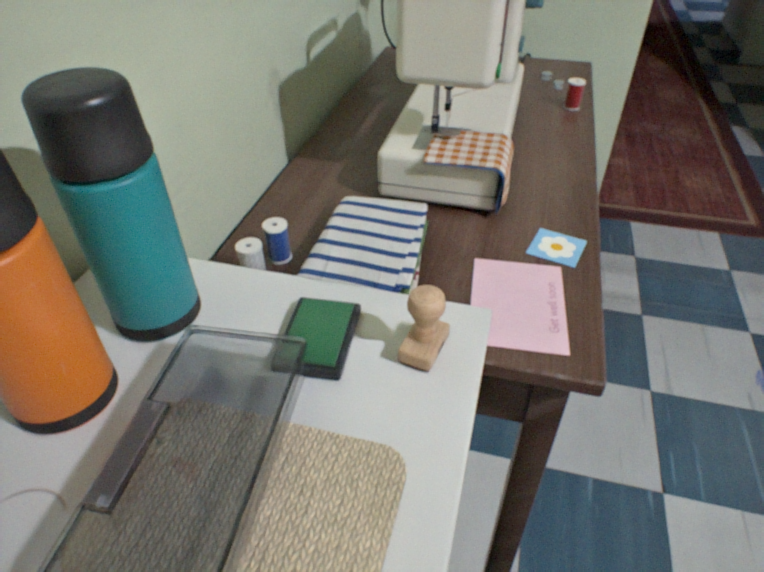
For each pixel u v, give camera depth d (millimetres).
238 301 463
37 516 323
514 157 903
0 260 285
